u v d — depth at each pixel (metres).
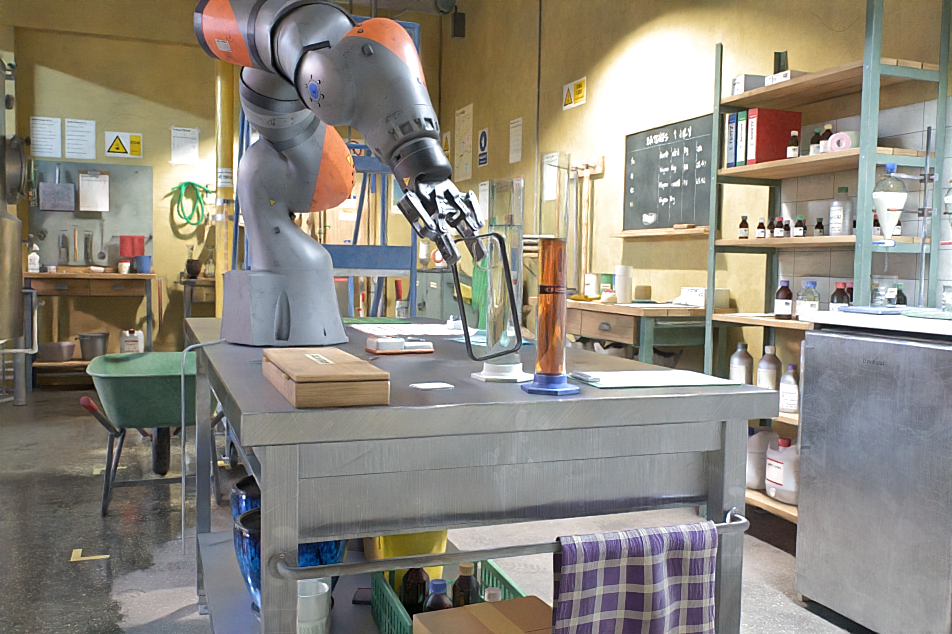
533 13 5.893
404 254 3.375
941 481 2.167
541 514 1.201
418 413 1.055
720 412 1.210
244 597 2.074
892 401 2.309
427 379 1.297
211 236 7.328
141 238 7.062
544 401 1.115
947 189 2.844
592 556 1.127
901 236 2.821
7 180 5.645
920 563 2.227
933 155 2.844
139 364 4.107
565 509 1.214
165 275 7.221
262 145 1.781
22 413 5.670
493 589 1.743
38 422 5.372
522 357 1.633
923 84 2.930
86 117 6.935
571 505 1.217
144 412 3.468
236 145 7.351
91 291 6.646
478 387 1.223
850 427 2.448
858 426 2.420
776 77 3.228
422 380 1.285
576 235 5.186
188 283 6.825
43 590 2.669
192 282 6.835
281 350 1.289
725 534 1.264
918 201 2.952
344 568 1.023
